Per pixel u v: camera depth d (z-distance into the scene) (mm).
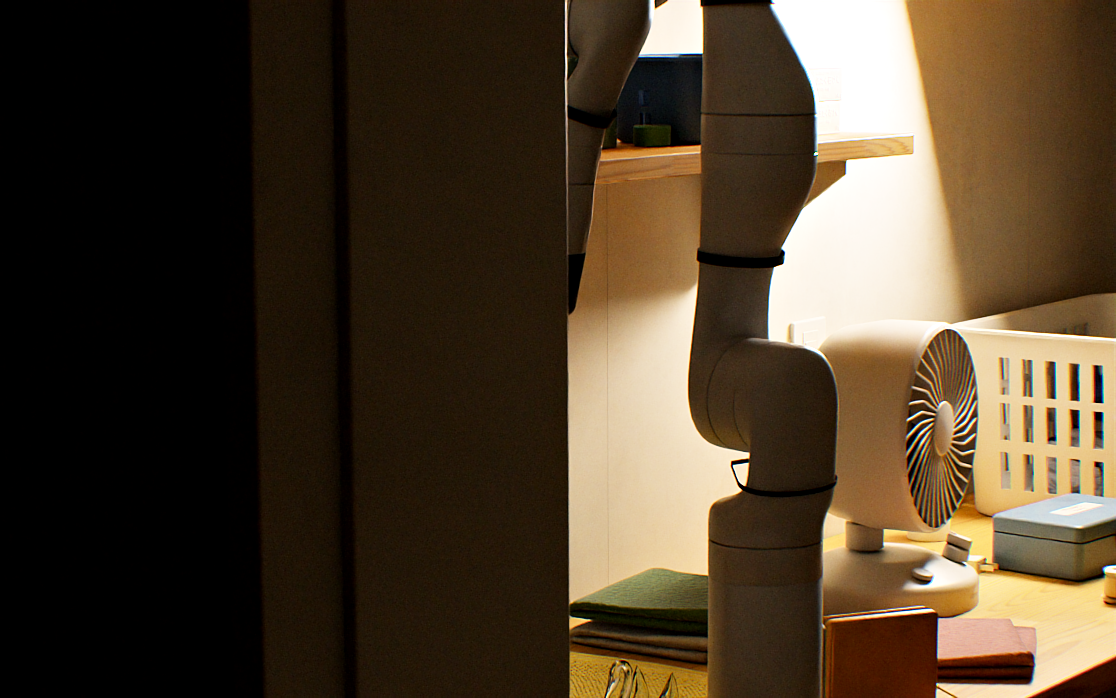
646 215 2697
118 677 1103
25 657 1139
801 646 2070
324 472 992
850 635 2244
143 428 1076
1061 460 3062
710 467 2827
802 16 2904
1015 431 3092
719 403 2058
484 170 1044
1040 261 3407
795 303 2937
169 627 1080
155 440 1072
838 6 2962
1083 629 2564
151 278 1063
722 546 2070
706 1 2032
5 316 1121
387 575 1016
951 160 3197
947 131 3183
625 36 1767
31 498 1124
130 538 1088
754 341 2075
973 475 3151
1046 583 2772
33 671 1137
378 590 1013
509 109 1053
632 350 2696
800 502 2054
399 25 997
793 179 2031
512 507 1075
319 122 974
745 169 2025
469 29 1030
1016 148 3330
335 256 987
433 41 1013
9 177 1110
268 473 968
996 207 3298
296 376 976
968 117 3223
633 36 1774
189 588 1070
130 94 1059
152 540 1080
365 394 998
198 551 1064
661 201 2716
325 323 986
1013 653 2381
